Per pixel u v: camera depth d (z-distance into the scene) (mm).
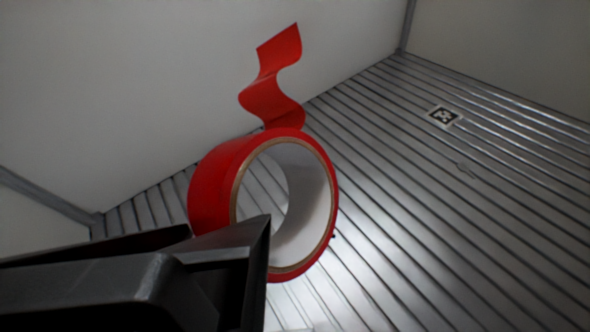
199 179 129
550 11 560
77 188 563
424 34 833
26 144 459
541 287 412
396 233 502
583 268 420
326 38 706
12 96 409
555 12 554
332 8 656
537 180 532
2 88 397
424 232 496
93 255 77
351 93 814
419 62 872
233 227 74
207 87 592
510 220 487
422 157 625
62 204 548
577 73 577
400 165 606
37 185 511
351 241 505
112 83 478
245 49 588
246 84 649
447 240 480
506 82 707
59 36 397
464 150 608
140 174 633
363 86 840
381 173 614
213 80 590
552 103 645
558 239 454
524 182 533
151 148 606
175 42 496
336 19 685
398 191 562
